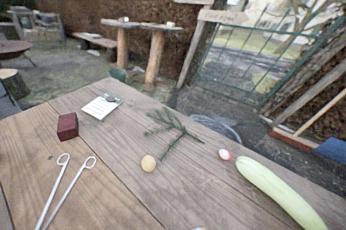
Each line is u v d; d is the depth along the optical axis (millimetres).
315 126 1482
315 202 306
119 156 349
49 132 389
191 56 1777
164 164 344
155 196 281
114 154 353
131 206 262
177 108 1648
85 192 273
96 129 419
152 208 263
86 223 234
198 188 304
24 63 2290
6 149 332
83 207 253
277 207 289
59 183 282
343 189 991
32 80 1836
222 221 258
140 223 242
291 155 1213
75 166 315
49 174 295
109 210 253
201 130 467
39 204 249
